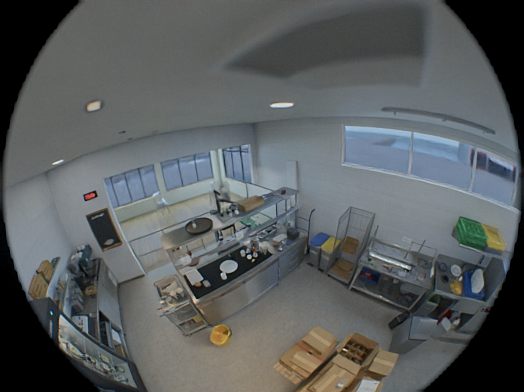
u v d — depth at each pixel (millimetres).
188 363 1184
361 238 2610
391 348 917
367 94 746
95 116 446
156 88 466
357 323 1671
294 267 2943
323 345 1091
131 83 336
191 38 225
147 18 111
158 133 2520
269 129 3749
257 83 665
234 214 2110
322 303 2250
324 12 142
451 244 1186
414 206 1756
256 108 1505
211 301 1732
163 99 639
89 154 1758
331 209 3059
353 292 2303
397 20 101
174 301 1580
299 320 2005
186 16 147
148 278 2791
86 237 1829
